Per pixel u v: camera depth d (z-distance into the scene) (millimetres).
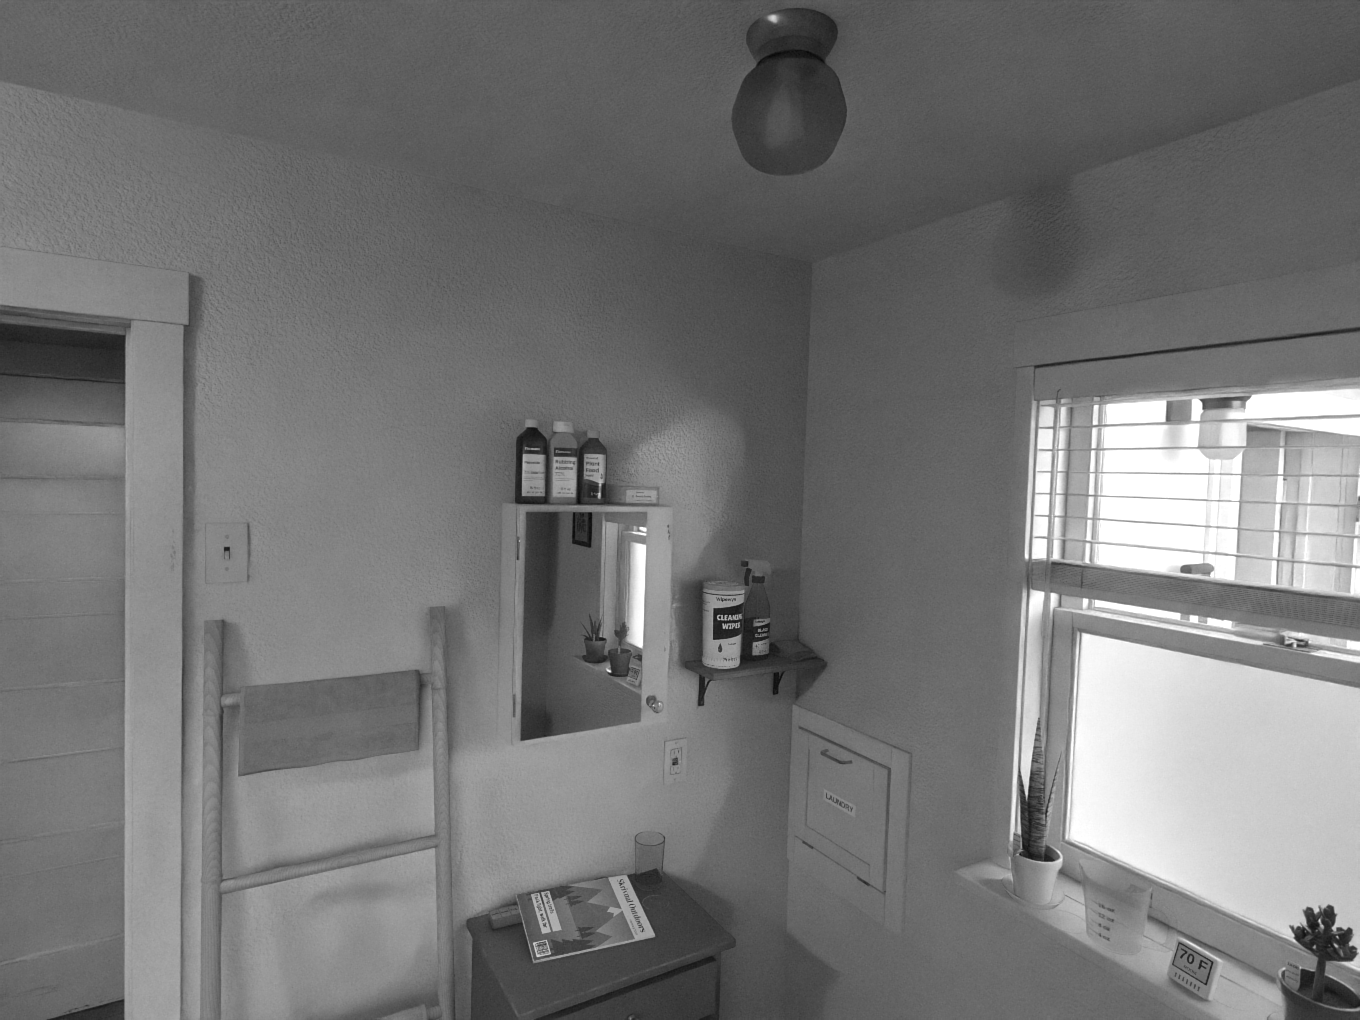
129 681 1394
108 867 2448
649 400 1868
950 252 1708
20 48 1126
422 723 1626
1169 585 1297
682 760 1968
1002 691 1568
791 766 2153
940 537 1727
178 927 1400
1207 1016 1148
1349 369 1079
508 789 1733
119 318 1315
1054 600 1580
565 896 1739
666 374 1889
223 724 1435
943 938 1713
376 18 1022
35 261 1245
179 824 1392
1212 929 1310
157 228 1343
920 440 1779
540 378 1721
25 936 2348
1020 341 1535
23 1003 2344
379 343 1542
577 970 1532
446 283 1604
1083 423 1551
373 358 1537
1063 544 1586
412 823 1626
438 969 1524
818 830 2057
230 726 1441
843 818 1974
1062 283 1479
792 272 2076
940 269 1732
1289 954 1216
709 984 1641
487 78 1170
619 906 1724
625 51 1083
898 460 1836
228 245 1399
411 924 1636
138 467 1333
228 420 1413
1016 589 1542
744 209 1706
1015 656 1543
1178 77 1104
